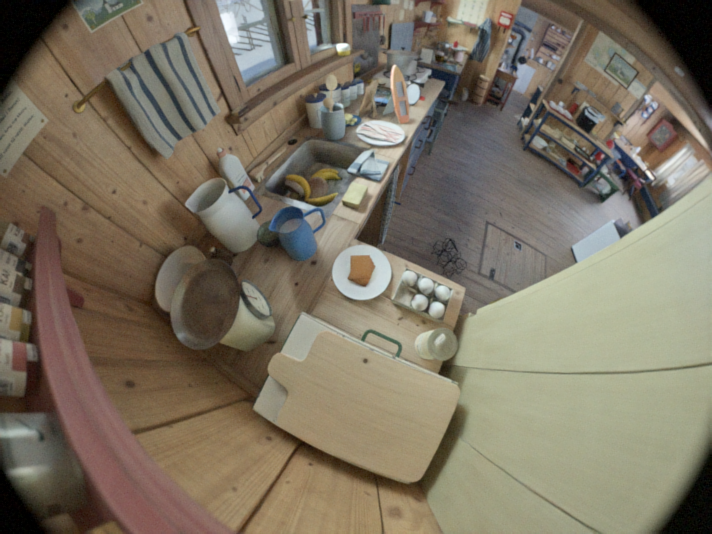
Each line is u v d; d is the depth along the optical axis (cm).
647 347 7.0
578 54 73.5
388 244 161.9
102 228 30.5
